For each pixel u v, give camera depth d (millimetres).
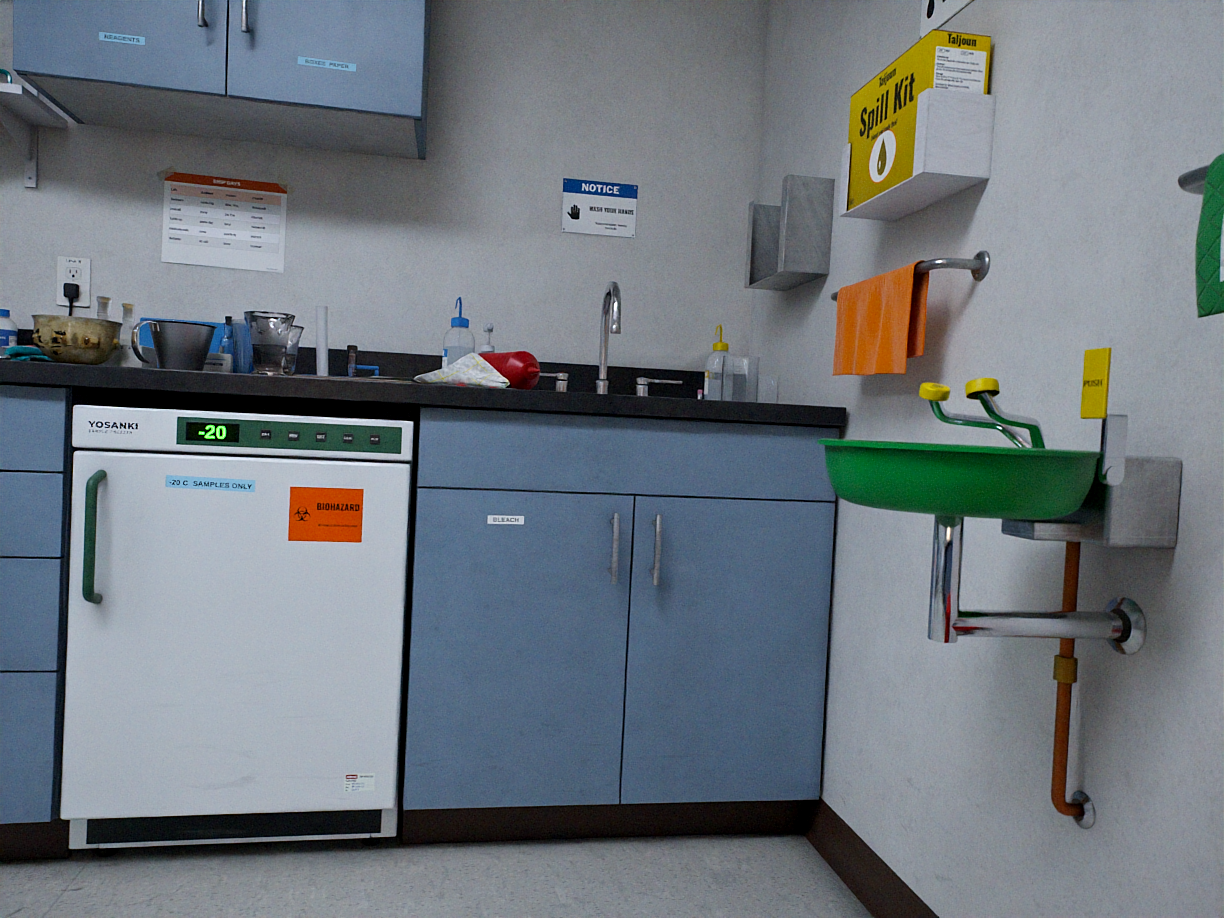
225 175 2208
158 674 1628
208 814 1655
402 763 1905
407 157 2273
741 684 1822
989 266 1368
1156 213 1051
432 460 1699
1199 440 977
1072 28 1212
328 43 1933
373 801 1702
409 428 1685
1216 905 937
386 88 1957
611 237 2377
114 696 1617
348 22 1939
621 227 2377
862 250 1797
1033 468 887
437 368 2287
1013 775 1264
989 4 1404
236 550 1642
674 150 2396
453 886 1647
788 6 2274
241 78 1907
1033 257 1267
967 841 1366
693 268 2418
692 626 1800
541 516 1739
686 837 1890
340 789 1691
